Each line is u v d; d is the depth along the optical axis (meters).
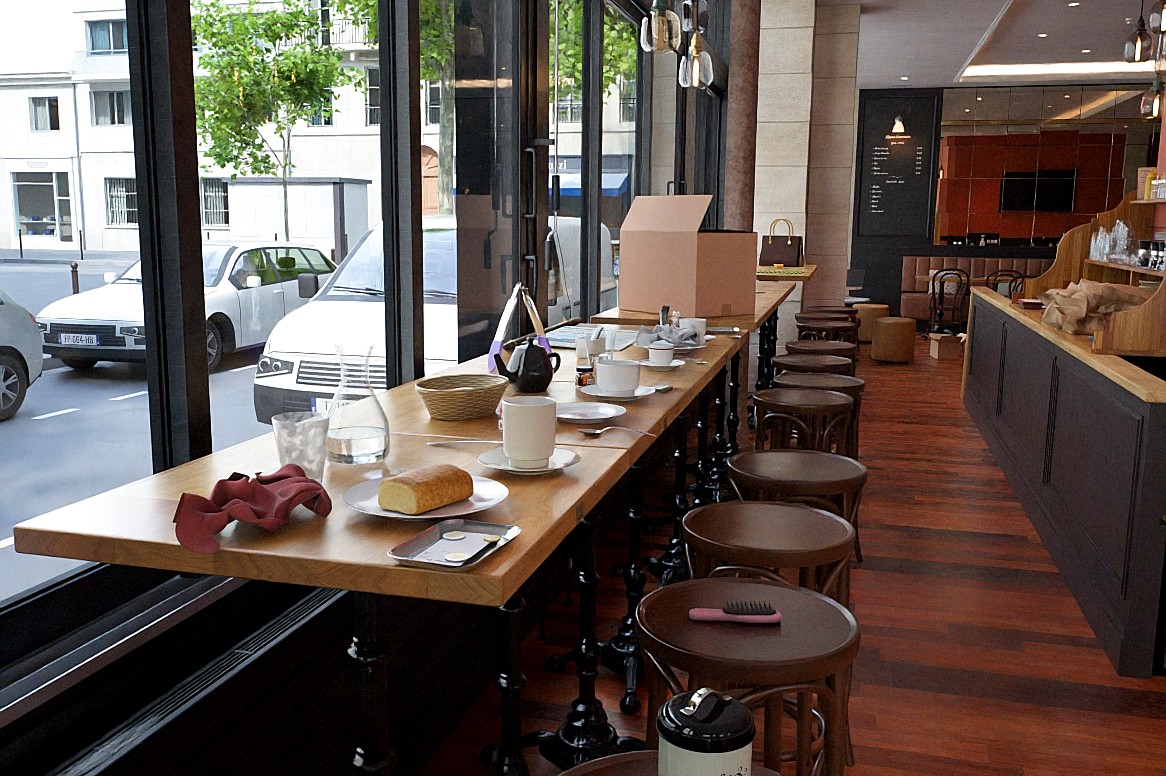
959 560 4.574
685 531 2.281
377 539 1.180
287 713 1.928
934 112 13.923
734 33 6.225
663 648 1.665
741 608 1.766
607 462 1.561
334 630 2.092
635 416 1.924
